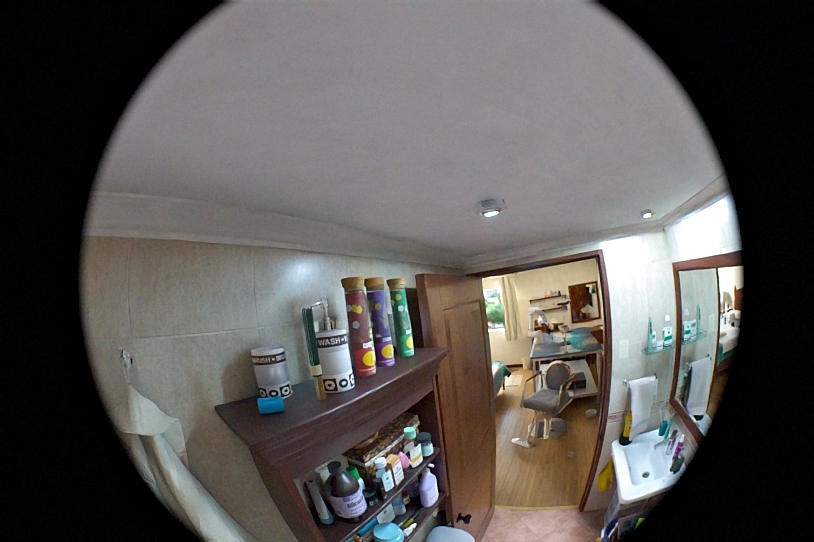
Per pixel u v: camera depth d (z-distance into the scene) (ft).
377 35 0.459
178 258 1.063
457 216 2.338
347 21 0.386
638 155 1.048
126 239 0.708
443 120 0.929
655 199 1.880
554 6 0.277
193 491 0.552
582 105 0.735
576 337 11.624
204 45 0.253
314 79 0.587
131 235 0.734
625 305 3.491
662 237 2.970
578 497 3.823
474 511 3.252
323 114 0.777
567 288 15.995
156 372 0.800
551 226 3.107
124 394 0.535
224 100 0.513
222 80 0.425
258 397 1.348
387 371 1.917
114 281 0.621
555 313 16.466
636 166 1.207
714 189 1.008
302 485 1.419
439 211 2.140
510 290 17.890
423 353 2.439
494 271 4.969
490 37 0.471
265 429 0.896
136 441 0.428
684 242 2.218
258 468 1.147
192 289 1.137
